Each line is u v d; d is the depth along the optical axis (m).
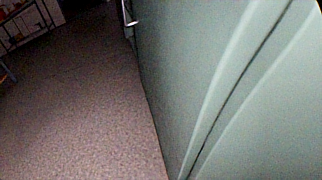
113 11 2.245
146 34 0.414
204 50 0.161
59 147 0.877
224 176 0.248
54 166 0.802
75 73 1.389
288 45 0.111
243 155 0.200
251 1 0.112
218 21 0.139
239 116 0.158
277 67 0.120
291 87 0.129
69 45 2.061
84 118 0.933
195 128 0.212
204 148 0.227
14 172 0.918
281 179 0.219
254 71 0.133
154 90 0.463
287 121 0.152
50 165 0.820
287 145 0.173
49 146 0.923
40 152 0.926
